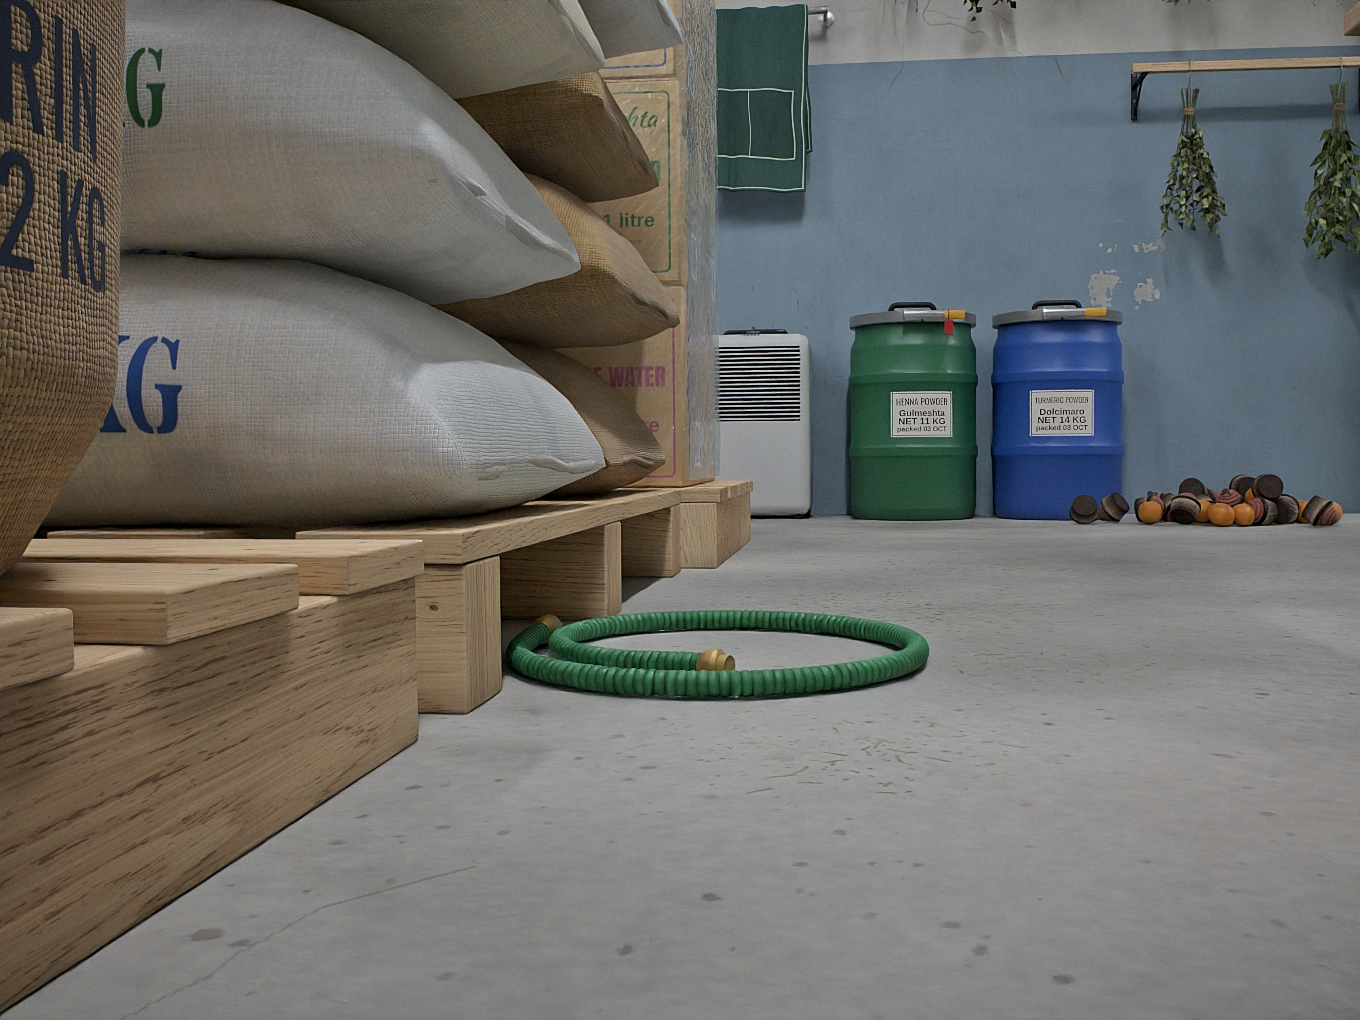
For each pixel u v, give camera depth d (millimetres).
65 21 417
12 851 367
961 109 3381
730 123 3373
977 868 490
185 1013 364
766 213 3459
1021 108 3361
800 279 3455
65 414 431
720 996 375
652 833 540
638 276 1502
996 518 3195
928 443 3090
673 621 1161
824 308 3450
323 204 824
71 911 395
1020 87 3359
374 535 791
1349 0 3243
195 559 615
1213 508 2738
